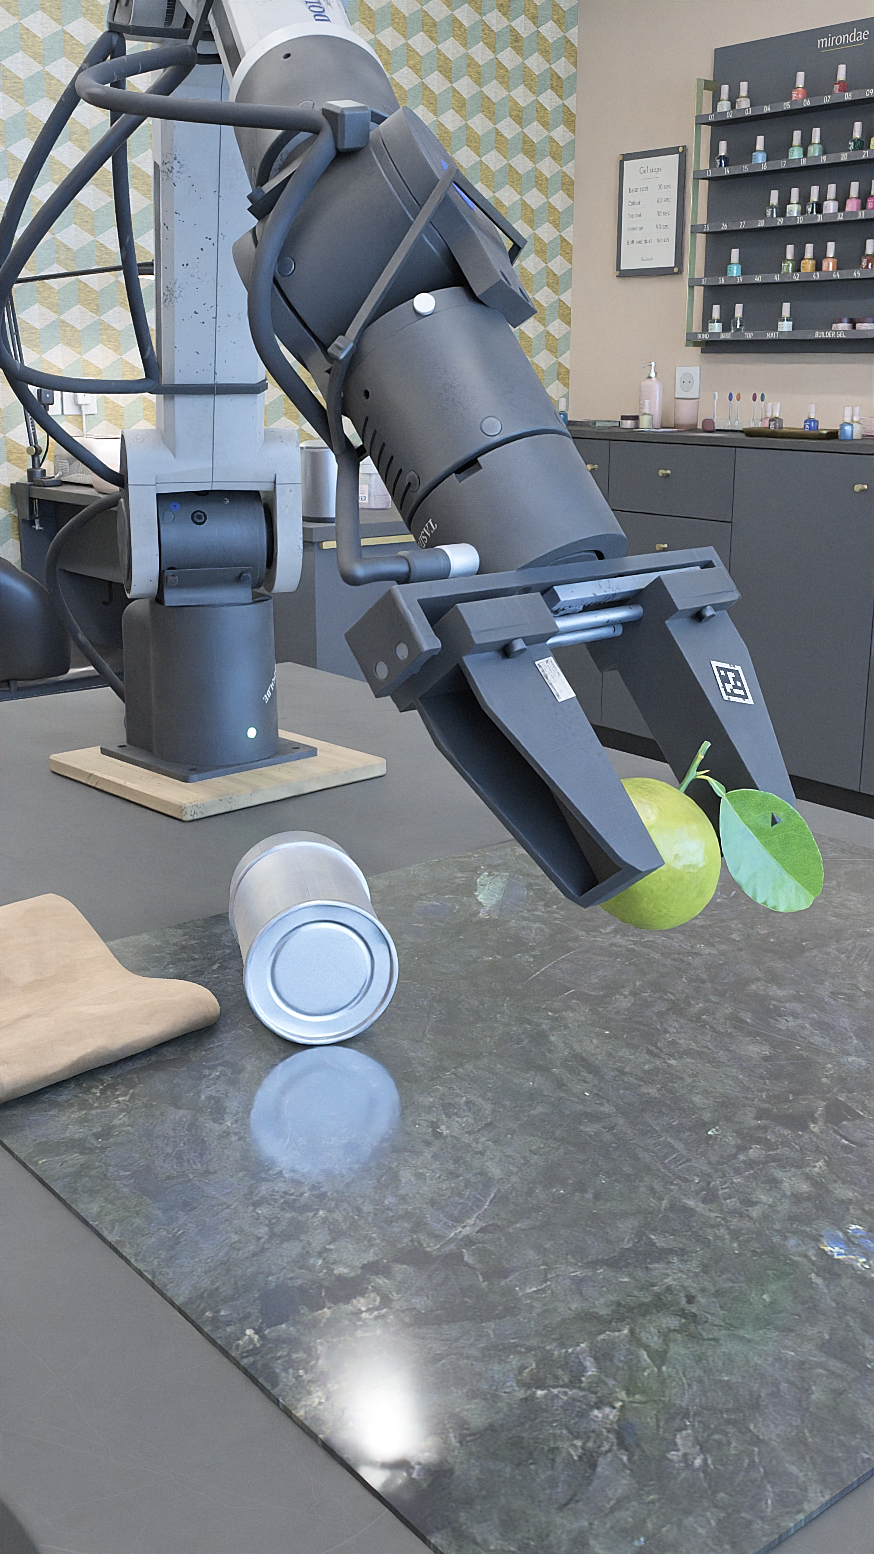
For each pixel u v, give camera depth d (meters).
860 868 0.700
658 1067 0.501
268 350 0.475
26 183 0.652
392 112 0.504
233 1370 0.353
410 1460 0.321
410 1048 0.514
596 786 0.415
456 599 0.421
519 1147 0.449
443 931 0.620
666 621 0.471
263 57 0.518
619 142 4.178
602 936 0.616
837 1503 0.312
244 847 0.734
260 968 0.507
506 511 0.441
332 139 0.461
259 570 0.818
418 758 0.900
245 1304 0.374
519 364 0.461
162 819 0.778
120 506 0.810
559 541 0.438
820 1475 0.317
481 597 0.430
